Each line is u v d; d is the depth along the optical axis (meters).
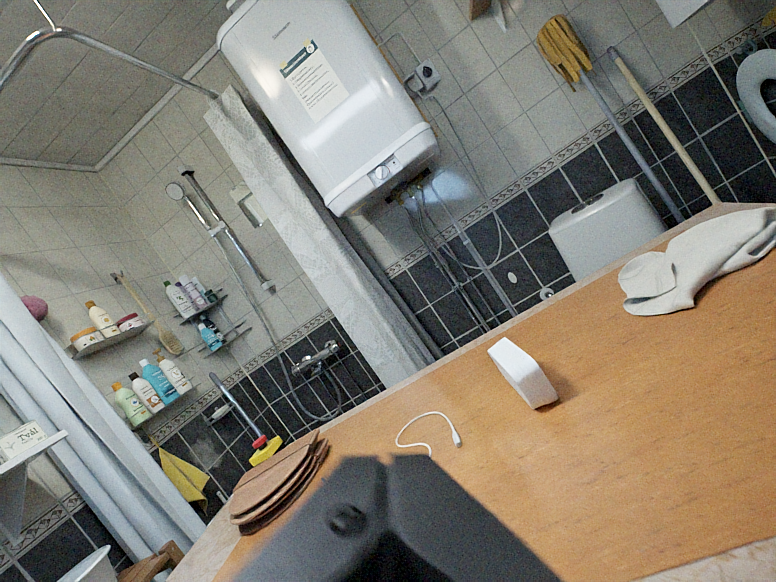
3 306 1.159
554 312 0.814
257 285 2.010
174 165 1.953
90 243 1.757
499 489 0.452
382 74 1.294
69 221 1.728
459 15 1.587
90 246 1.748
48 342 1.207
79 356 1.419
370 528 0.067
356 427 0.930
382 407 0.943
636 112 1.546
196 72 1.824
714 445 0.339
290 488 0.784
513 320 0.926
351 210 1.478
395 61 1.667
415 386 0.932
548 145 1.628
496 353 0.619
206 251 2.022
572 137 1.605
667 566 0.280
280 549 0.064
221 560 0.740
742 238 0.559
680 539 0.290
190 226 2.008
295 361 2.063
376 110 1.311
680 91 1.505
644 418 0.414
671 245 0.682
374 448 0.762
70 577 1.050
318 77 1.320
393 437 0.754
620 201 1.340
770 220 0.570
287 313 2.012
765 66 1.218
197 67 1.814
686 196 1.576
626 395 0.462
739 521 0.277
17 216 1.542
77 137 1.779
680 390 0.418
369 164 1.349
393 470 0.082
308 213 1.627
